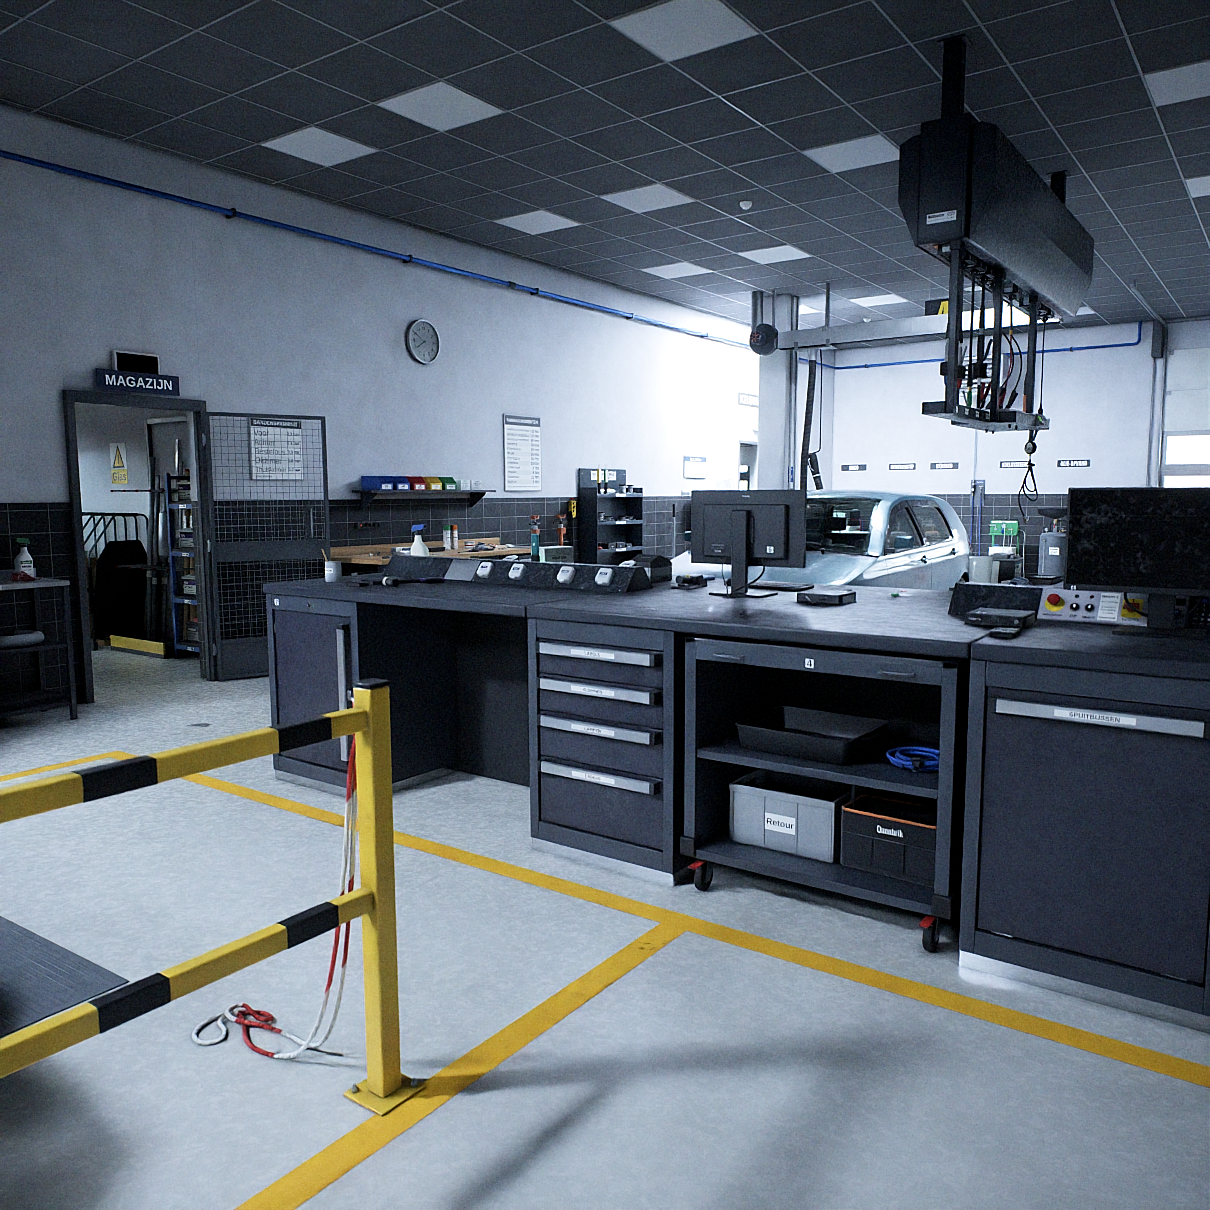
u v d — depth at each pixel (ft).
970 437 51.452
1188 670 8.251
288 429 26.072
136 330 22.596
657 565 15.580
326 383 27.035
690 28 16.794
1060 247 21.556
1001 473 50.719
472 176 24.666
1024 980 9.357
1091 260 24.515
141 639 30.412
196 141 22.133
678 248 32.048
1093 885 8.930
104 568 29.578
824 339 37.391
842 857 10.904
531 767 12.793
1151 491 9.629
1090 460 48.216
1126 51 17.802
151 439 30.190
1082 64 18.337
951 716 9.561
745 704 12.307
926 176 17.504
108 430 31.699
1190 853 8.444
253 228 24.887
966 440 51.586
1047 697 9.005
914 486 53.432
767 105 20.217
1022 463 50.062
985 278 19.764
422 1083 7.775
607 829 12.197
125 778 5.748
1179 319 45.450
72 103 19.953
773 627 10.500
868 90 19.483
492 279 31.742
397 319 28.966
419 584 15.481
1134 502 9.723
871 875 10.632
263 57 17.867
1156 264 34.625
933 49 17.687
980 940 9.552
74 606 21.829
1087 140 22.322
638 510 38.868
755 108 20.372
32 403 20.864
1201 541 9.429
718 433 45.097
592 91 19.472
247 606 25.426
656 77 18.828
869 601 12.810
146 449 30.195
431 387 30.258
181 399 23.423
